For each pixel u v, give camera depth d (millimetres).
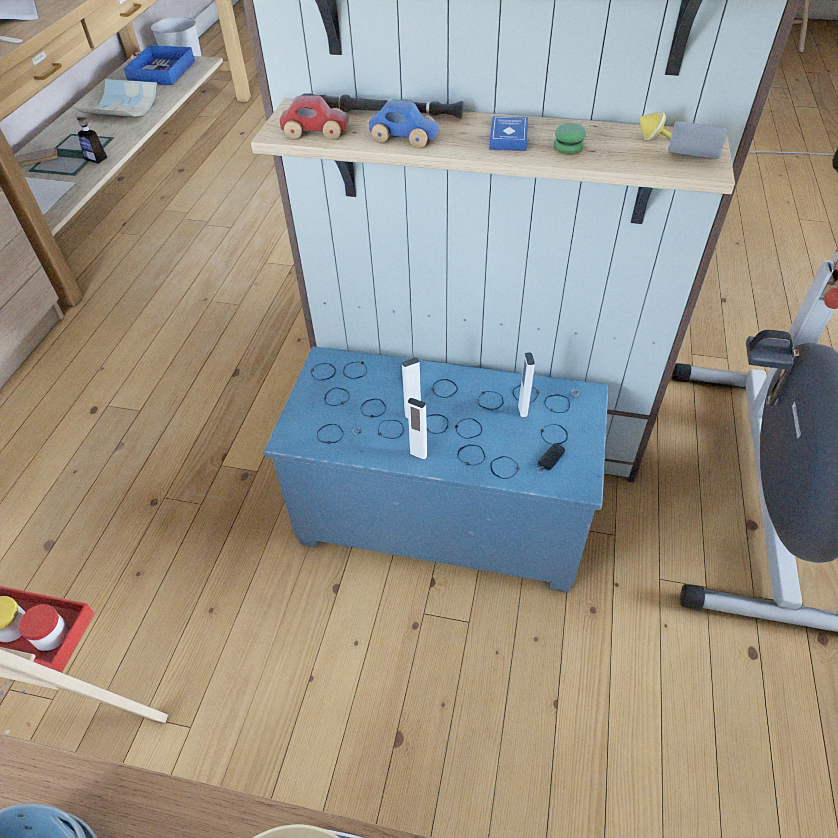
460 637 1772
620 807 1508
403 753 1592
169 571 1920
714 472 2097
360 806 1522
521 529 1659
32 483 2135
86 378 2436
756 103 1236
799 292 2649
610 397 1842
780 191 3121
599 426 1651
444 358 1866
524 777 1552
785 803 1505
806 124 3530
